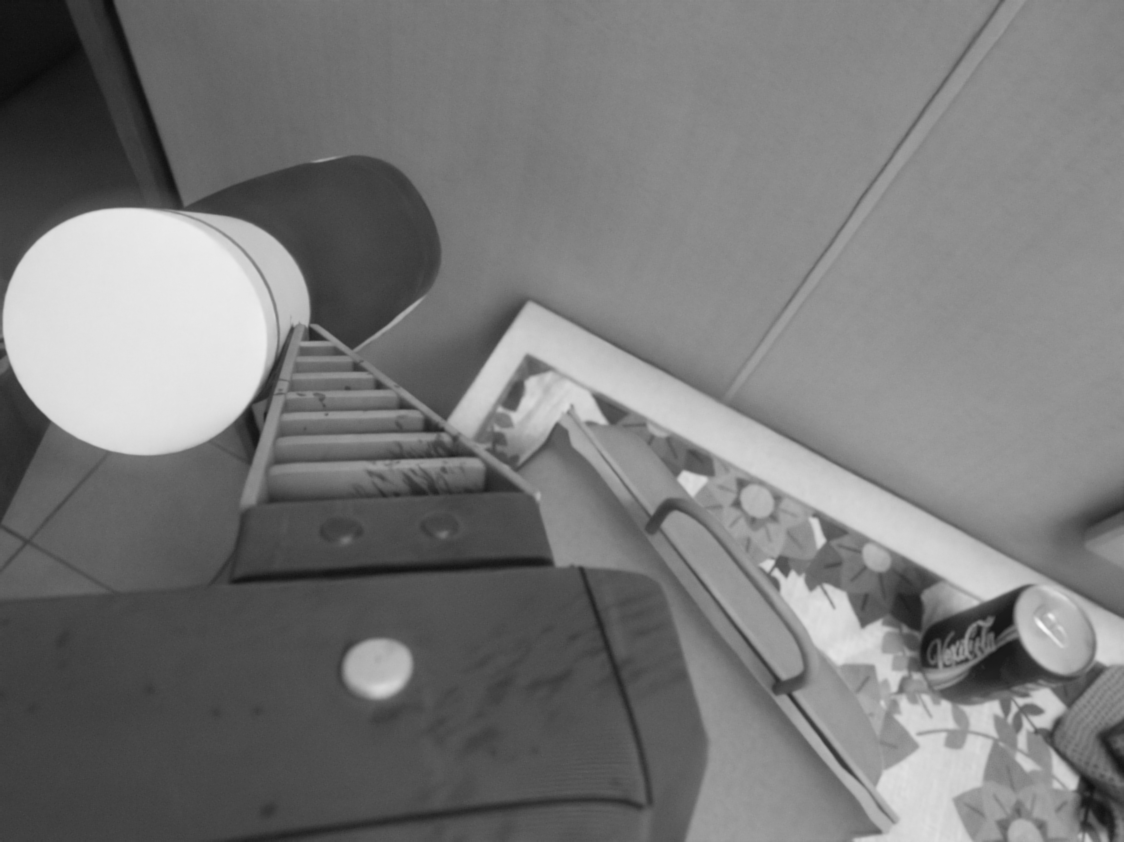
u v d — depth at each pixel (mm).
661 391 699
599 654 70
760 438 696
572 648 70
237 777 56
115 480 1464
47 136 1786
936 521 692
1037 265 469
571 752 61
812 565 648
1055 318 491
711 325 639
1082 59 376
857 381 613
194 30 643
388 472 104
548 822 56
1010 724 617
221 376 131
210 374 130
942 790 583
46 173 1740
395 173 247
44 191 1718
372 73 592
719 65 462
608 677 68
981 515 669
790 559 647
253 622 69
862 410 636
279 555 85
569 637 71
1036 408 553
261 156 737
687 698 70
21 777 54
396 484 105
